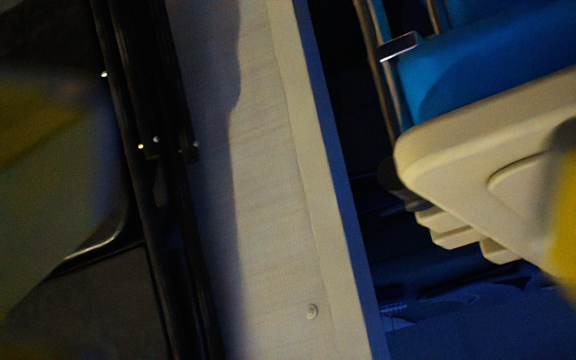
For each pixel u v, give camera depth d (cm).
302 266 98.9
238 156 107.6
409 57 51.7
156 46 110.6
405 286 187.8
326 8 199.1
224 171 108.1
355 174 178.2
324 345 94.9
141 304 100.6
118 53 107.4
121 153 105.3
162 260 100.3
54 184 7.1
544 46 46.7
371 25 62.5
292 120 104.7
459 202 53.9
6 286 6.5
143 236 106.2
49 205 7.1
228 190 107.0
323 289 96.8
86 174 7.7
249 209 104.7
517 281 184.7
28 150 6.6
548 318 317.5
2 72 8.0
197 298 100.6
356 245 99.0
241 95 109.9
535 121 44.4
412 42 60.4
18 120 7.2
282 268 100.2
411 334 341.8
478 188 51.9
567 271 7.7
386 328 231.9
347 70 195.5
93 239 105.3
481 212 57.0
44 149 6.8
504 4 52.7
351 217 100.8
